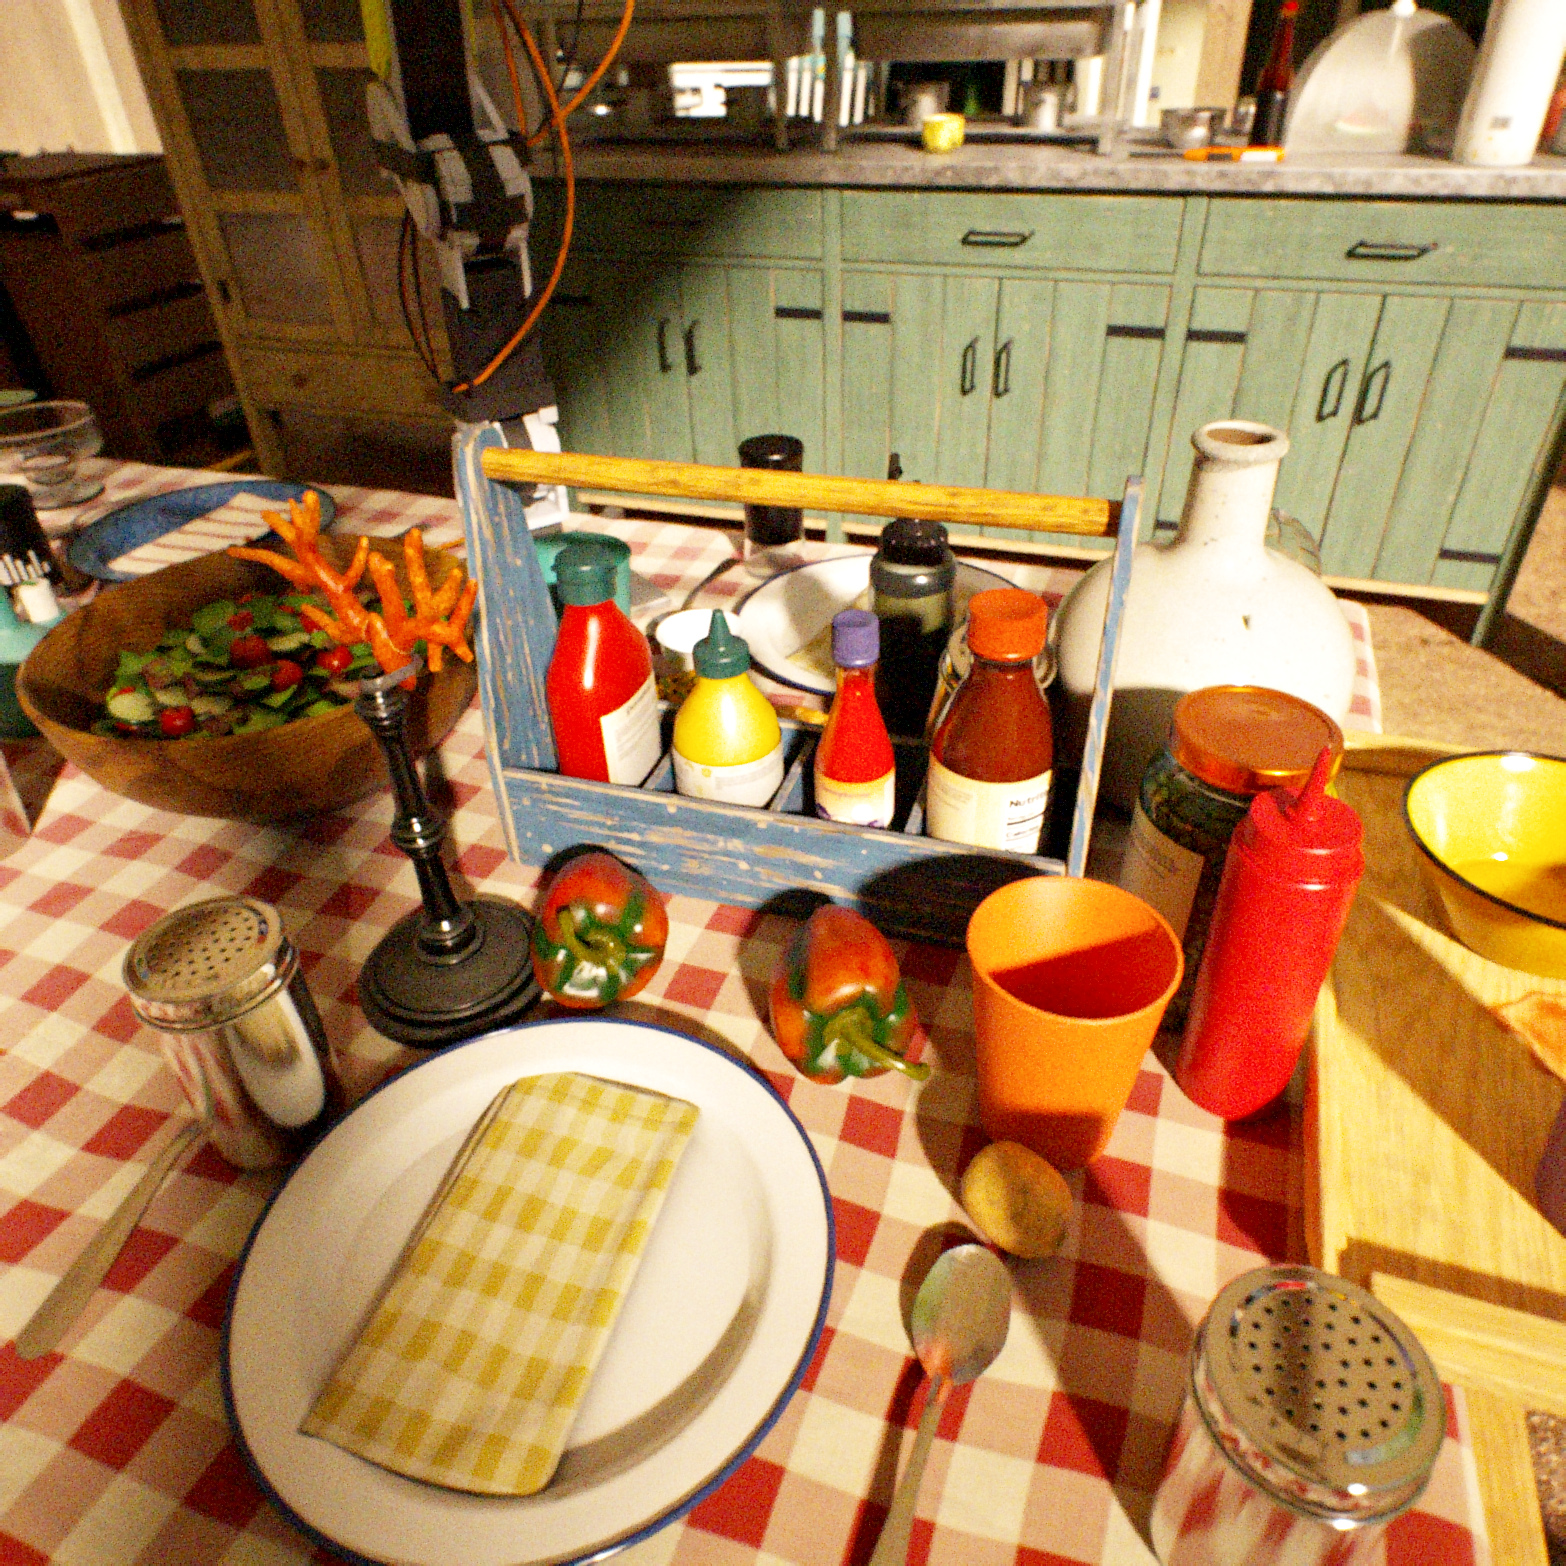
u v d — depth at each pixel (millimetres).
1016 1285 492
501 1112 558
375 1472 424
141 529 1197
